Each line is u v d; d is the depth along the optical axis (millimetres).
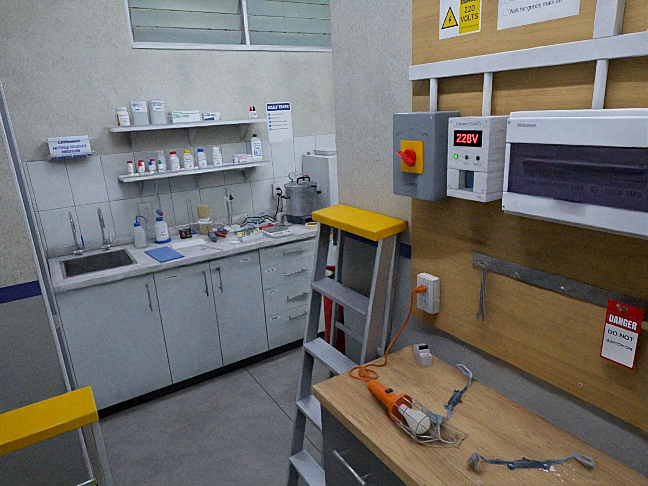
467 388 1370
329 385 1425
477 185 1139
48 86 2647
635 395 998
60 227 2841
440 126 1212
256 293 3026
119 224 3025
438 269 1439
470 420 1236
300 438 1994
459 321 1407
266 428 2557
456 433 1191
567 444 1133
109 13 2728
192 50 3029
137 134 2961
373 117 1578
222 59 3148
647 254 920
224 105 3226
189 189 3225
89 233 2938
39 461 1533
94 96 2783
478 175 1130
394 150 1351
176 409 2764
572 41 959
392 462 1118
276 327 3174
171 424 2632
